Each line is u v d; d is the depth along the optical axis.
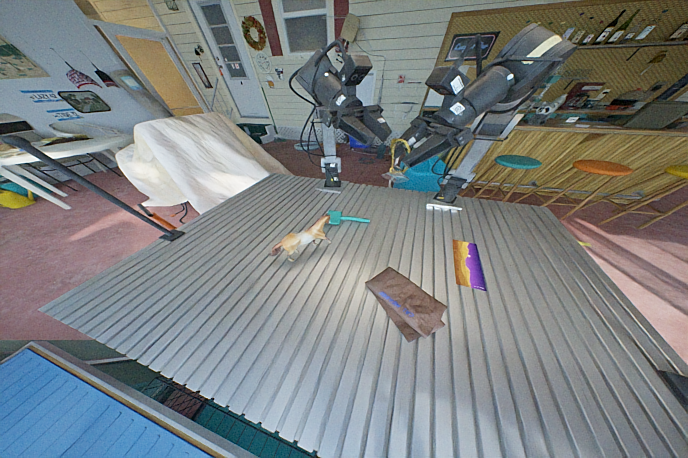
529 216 0.718
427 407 0.300
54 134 2.497
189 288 0.479
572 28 2.022
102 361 0.475
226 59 3.363
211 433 0.291
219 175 1.620
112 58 2.747
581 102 2.544
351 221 0.699
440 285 0.477
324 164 0.807
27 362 0.355
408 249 0.580
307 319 0.413
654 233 1.628
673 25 1.904
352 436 0.276
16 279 1.324
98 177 2.766
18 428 0.287
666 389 0.313
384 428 0.282
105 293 0.471
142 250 0.591
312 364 0.347
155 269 0.530
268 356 0.358
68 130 2.508
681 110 1.287
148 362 0.354
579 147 1.700
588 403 0.301
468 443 0.270
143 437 0.278
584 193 1.905
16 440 0.277
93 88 2.676
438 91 0.256
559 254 0.556
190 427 0.290
